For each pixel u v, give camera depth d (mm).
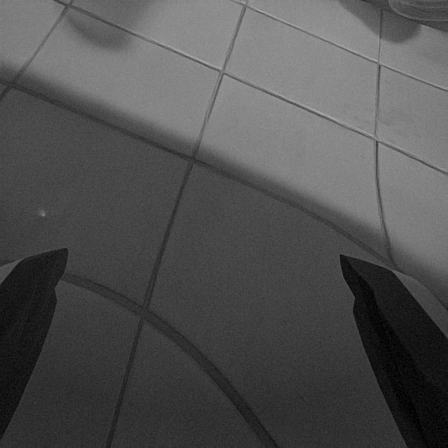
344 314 264
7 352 69
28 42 297
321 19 386
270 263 261
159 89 303
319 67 354
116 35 319
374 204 300
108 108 286
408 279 78
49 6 318
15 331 69
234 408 237
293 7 385
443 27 397
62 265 80
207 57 330
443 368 67
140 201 259
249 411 240
